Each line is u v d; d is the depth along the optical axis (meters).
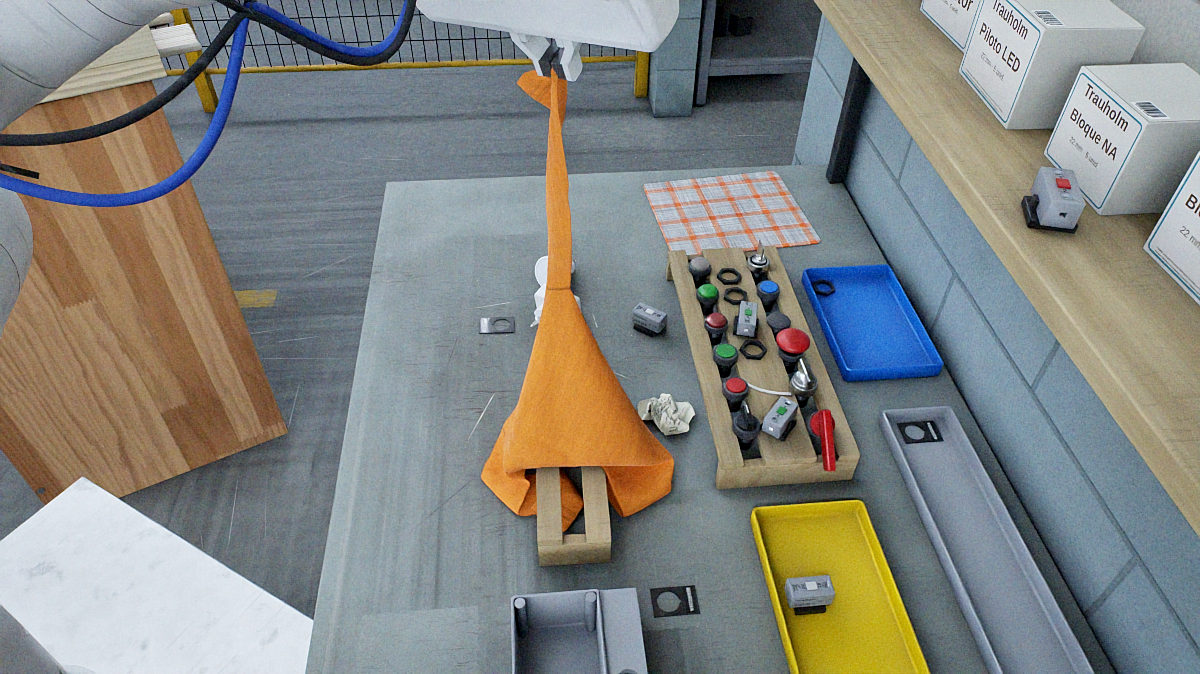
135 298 1.673
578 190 1.323
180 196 1.593
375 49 0.508
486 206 1.287
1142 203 0.556
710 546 0.850
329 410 2.164
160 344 1.765
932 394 1.009
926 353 1.055
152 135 1.499
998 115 0.652
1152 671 0.722
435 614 0.792
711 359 0.985
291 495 1.969
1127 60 0.608
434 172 2.999
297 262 2.611
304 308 2.454
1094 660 0.767
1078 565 0.815
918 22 0.790
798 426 0.910
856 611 0.797
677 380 1.021
